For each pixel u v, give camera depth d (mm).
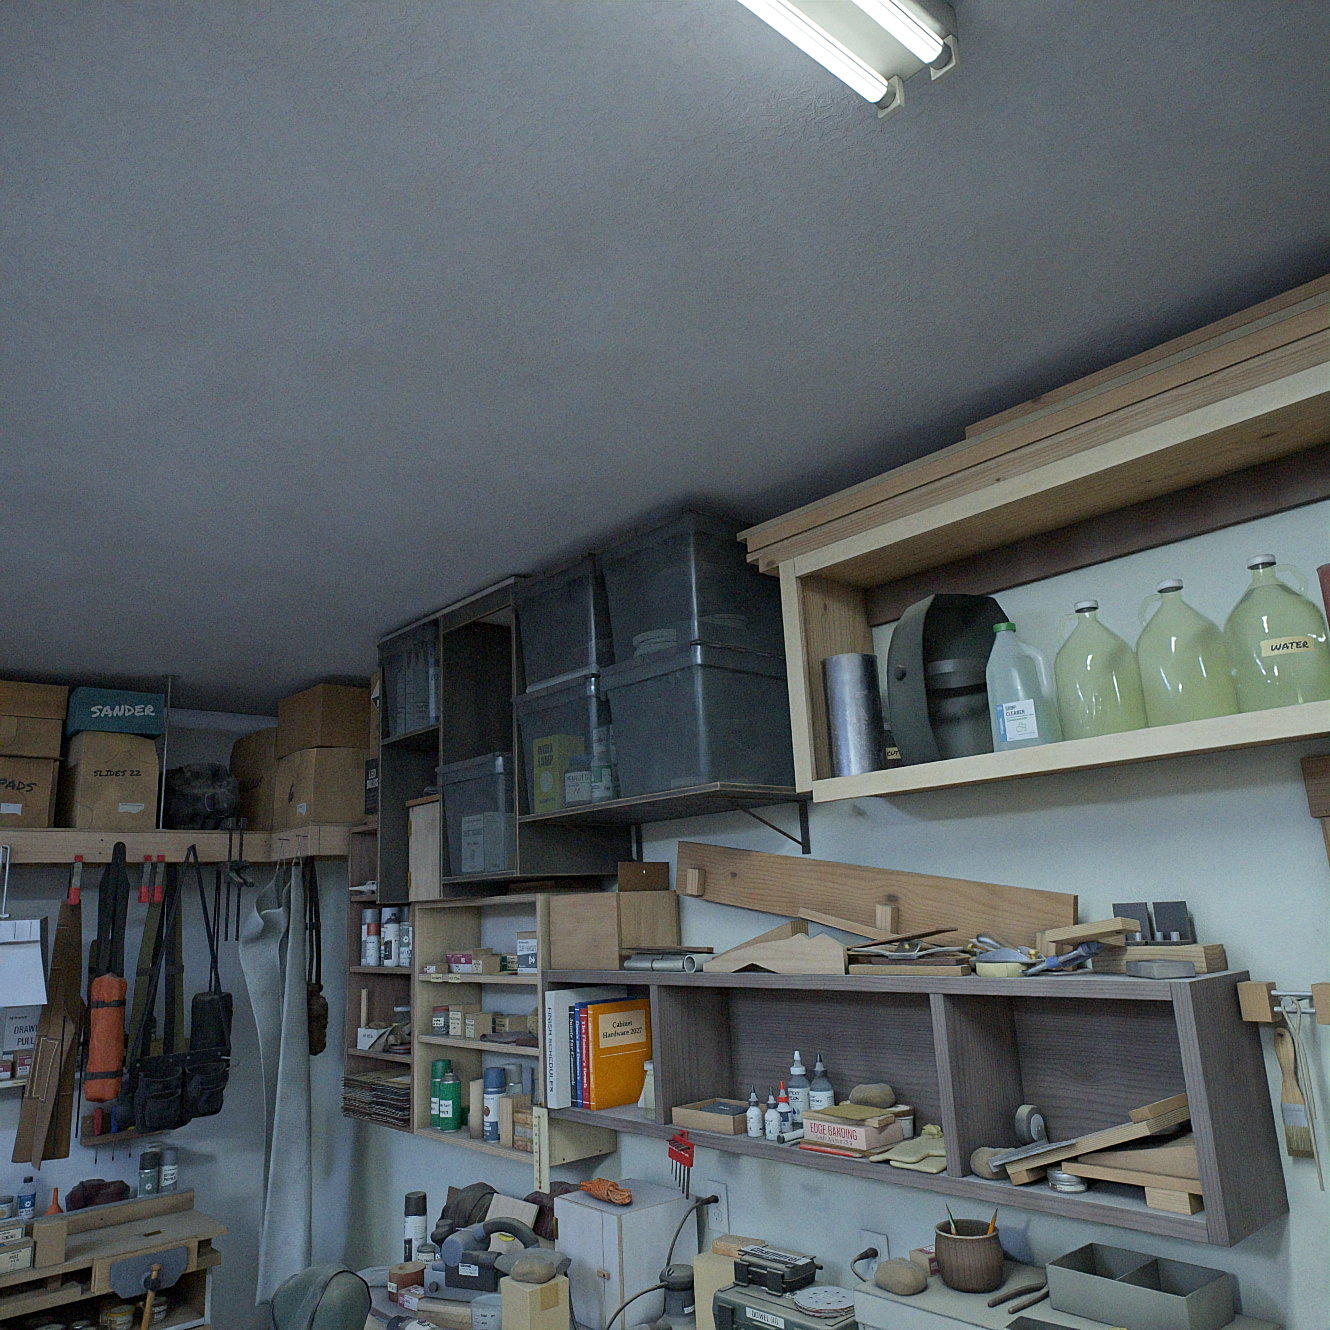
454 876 3010
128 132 1268
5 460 2117
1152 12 1165
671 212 1461
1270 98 1301
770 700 2701
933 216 1496
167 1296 3805
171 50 1153
